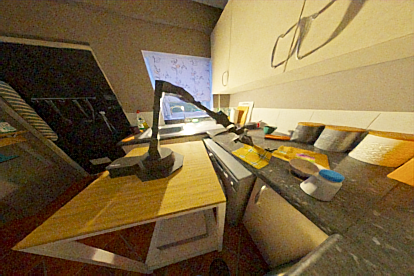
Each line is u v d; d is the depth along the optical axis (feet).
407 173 0.916
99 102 3.386
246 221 1.968
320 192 0.791
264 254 1.612
